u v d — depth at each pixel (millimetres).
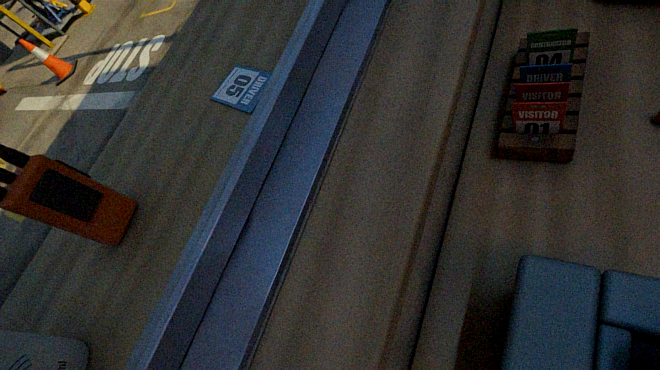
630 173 432
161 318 254
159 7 3793
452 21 319
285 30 444
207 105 445
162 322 252
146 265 355
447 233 498
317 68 364
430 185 259
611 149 454
